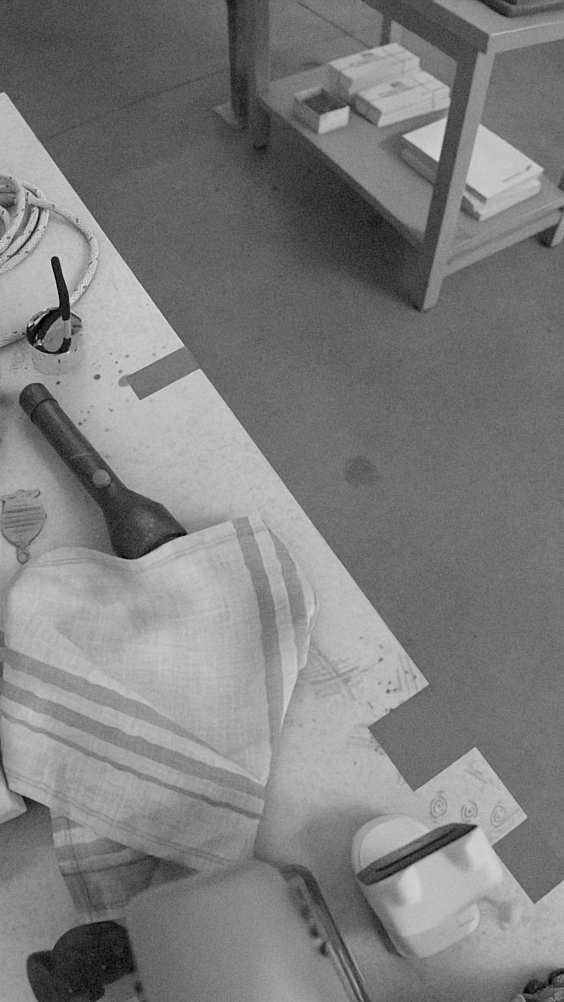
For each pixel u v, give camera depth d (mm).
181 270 1752
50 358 507
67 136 2022
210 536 442
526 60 2308
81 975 259
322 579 455
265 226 1828
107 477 447
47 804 367
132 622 433
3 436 497
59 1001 247
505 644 1345
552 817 1189
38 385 492
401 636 1352
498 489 1496
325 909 323
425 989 339
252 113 1871
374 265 1771
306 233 1818
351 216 1852
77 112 2084
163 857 354
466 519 1464
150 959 183
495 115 2111
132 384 518
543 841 380
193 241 1800
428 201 1608
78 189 1900
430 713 417
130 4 2463
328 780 399
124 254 1778
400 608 1377
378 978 343
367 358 1639
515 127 2086
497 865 272
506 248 1819
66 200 611
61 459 490
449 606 1380
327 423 1559
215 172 1929
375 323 1686
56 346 534
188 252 1781
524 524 1461
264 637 424
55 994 248
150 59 2235
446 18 1009
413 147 1633
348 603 449
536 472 1516
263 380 1605
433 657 1333
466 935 320
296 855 378
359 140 1710
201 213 1849
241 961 178
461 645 1344
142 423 504
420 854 275
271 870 211
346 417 1567
